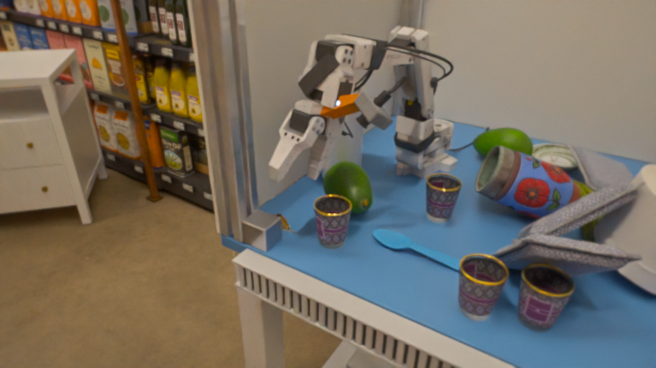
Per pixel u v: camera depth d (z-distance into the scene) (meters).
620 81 0.808
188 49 1.706
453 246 0.607
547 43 0.846
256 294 0.585
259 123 0.635
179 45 1.764
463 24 0.913
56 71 1.768
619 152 0.855
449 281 0.546
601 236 0.556
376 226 0.647
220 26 0.473
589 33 0.804
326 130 0.552
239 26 0.495
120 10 1.762
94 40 2.057
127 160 2.280
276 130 0.674
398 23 0.937
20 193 1.854
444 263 0.566
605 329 0.482
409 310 0.504
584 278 0.553
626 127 0.832
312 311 0.536
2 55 1.941
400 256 0.587
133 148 2.261
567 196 0.621
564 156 0.833
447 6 0.916
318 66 0.525
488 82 0.933
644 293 0.531
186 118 1.915
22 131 1.743
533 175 0.619
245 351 0.743
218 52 0.488
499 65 0.908
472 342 0.465
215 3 0.462
